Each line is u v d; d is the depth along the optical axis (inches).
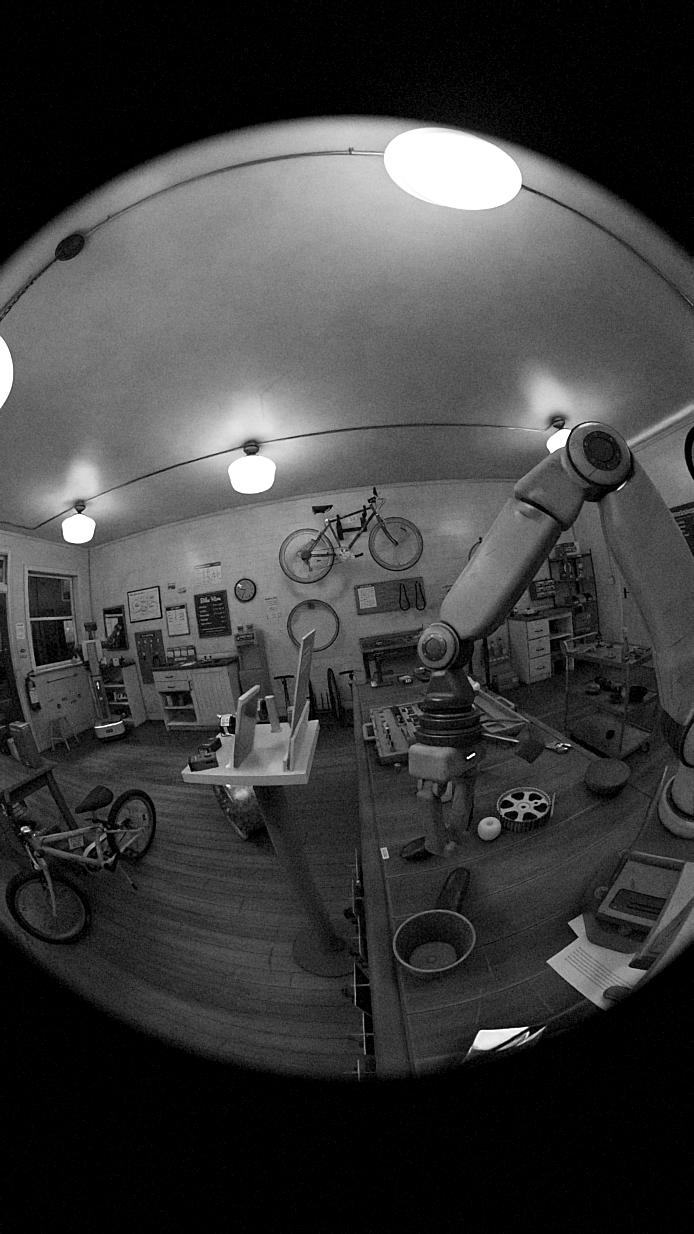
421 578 147.99
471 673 145.97
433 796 8.84
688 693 5.40
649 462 79.83
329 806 68.42
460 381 67.44
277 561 147.78
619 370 45.89
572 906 7.40
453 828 9.71
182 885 35.24
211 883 37.83
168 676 127.50
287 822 23.85
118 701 133.20
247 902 34.04
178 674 127.62
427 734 10.10
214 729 130.17
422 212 16.17
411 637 132.96
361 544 148.52
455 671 10.82
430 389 71.81
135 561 146.50
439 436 101.37
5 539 75.46
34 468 53.28
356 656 147.70
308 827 59.70
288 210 15.21
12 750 30.90
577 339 40.53
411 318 44.25
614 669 112.90
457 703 9.96
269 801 23.26
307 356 54.56
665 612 6.18
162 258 17.33
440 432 98.26
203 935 23.17
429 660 10.82
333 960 21.01
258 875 42.27
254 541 147.77
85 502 89.66
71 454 58.54
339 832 57.10
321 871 44.10
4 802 17.84
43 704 91.55
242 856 48.02
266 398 68.04
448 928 8.59
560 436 78.70
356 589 147.44
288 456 104.80
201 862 43.95
